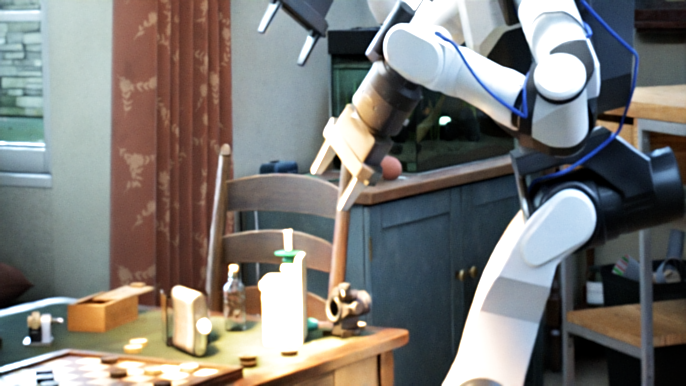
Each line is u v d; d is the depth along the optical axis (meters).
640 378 5.387
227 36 5.106
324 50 5.770
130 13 4.853
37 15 5.392
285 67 5.596
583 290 7.114
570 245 3.263
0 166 5.475
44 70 5.374
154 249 4.865
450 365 5.532
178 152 4.944
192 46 4.974
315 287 5.259
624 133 4.731
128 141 4.855
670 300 5.336
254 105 5.462
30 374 3.018
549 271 3.271
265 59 5.511
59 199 5.295
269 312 3.275
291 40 5.623
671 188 3.302
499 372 3.299
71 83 5.262
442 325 5.495
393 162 5.375
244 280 5.411
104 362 3.084
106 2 5.188
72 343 3.335
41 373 2.998
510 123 2.917
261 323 3.488
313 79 5.718
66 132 5.276
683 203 3.310
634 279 5.522
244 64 5.424
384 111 3.016
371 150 3.036
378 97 3.014
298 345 3.273
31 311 3.671
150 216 4.858
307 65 5.692
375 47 3.051
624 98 3.272
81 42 5.239
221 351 3.236
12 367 3.043
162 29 4.905
